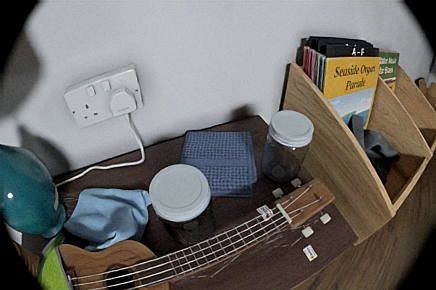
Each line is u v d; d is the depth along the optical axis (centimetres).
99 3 24.1
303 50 49.1
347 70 45.0
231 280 27.1
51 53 24.9
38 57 23.7
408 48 73.6
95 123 35.6
